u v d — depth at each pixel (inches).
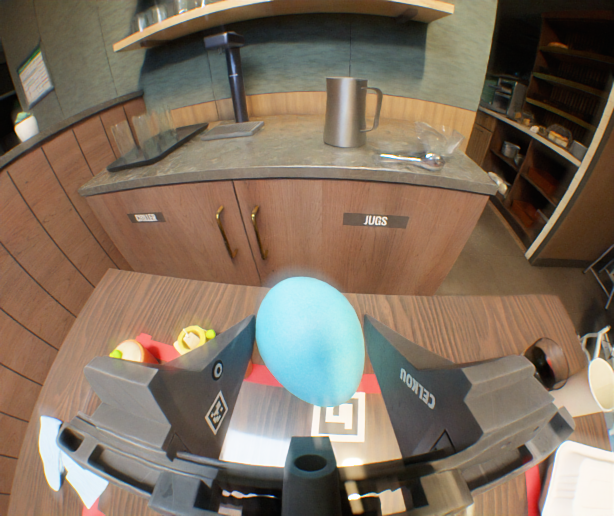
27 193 13.60
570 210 38.28
